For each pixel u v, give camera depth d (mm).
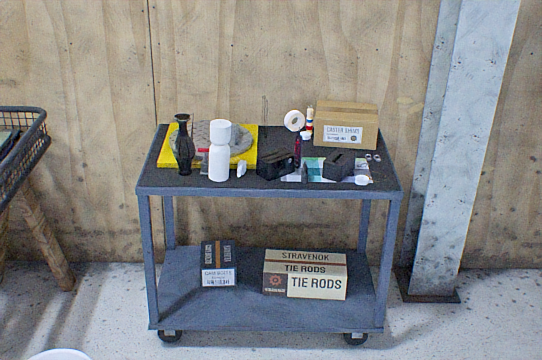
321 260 2591
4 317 2648
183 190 2104
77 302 2742
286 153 2181
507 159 2725
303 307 2511
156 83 2548
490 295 2845
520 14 2412
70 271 2831
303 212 2857
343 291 2536
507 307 2774
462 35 2185
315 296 2558
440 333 2619
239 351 2503
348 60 2501
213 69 2519
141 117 2621
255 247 2869
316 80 2542
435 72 2512
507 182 2782
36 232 2644
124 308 2714
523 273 2995
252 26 2433
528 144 2689
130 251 2963
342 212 2857
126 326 2615
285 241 2937
